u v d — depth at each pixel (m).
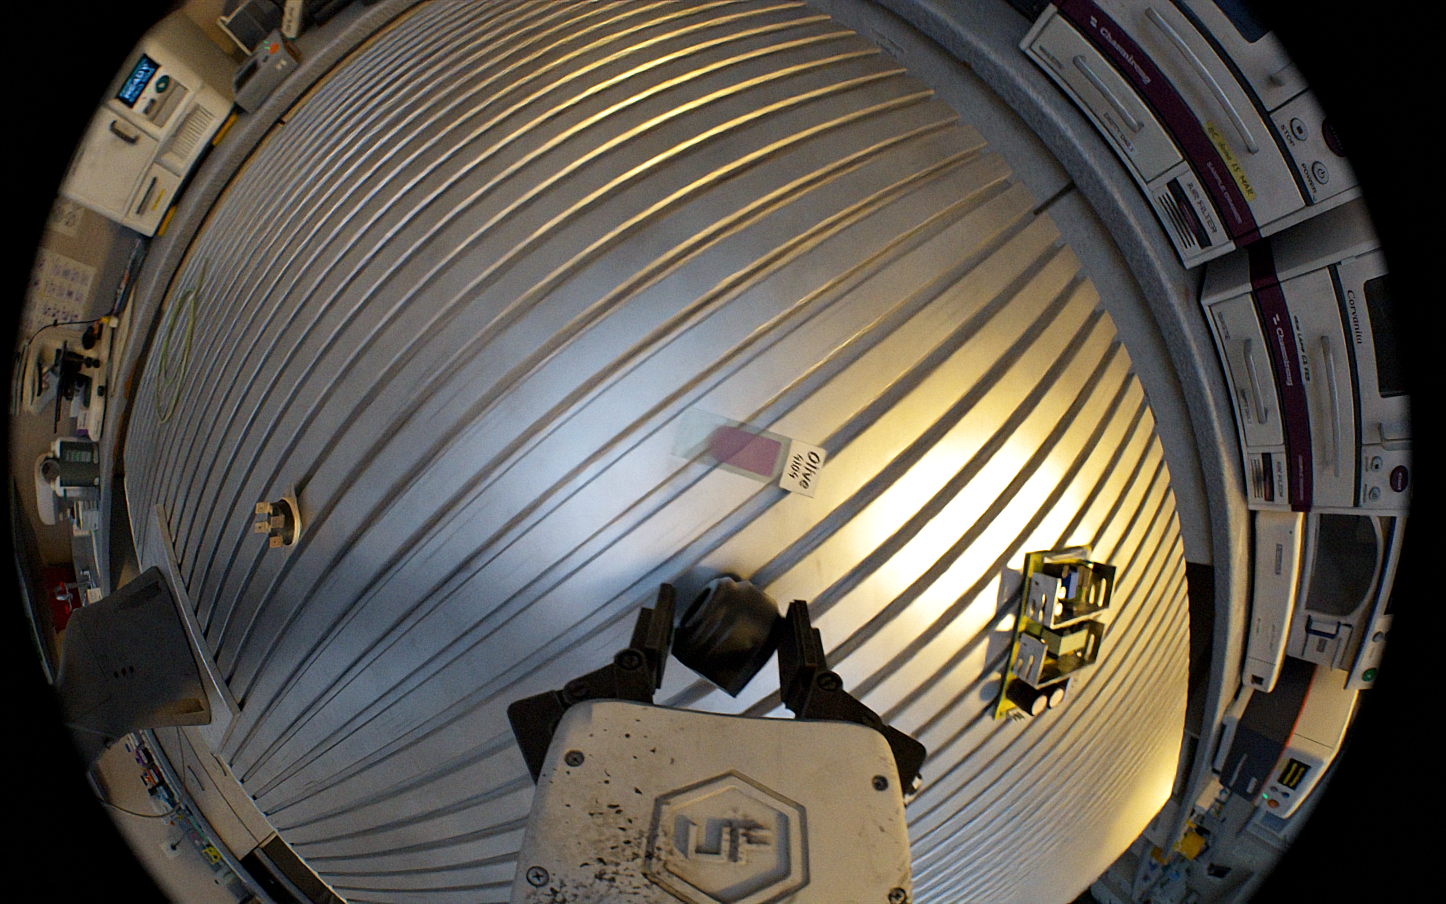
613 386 0.200
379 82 0.203
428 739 0.188
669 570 0.210
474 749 0.201
